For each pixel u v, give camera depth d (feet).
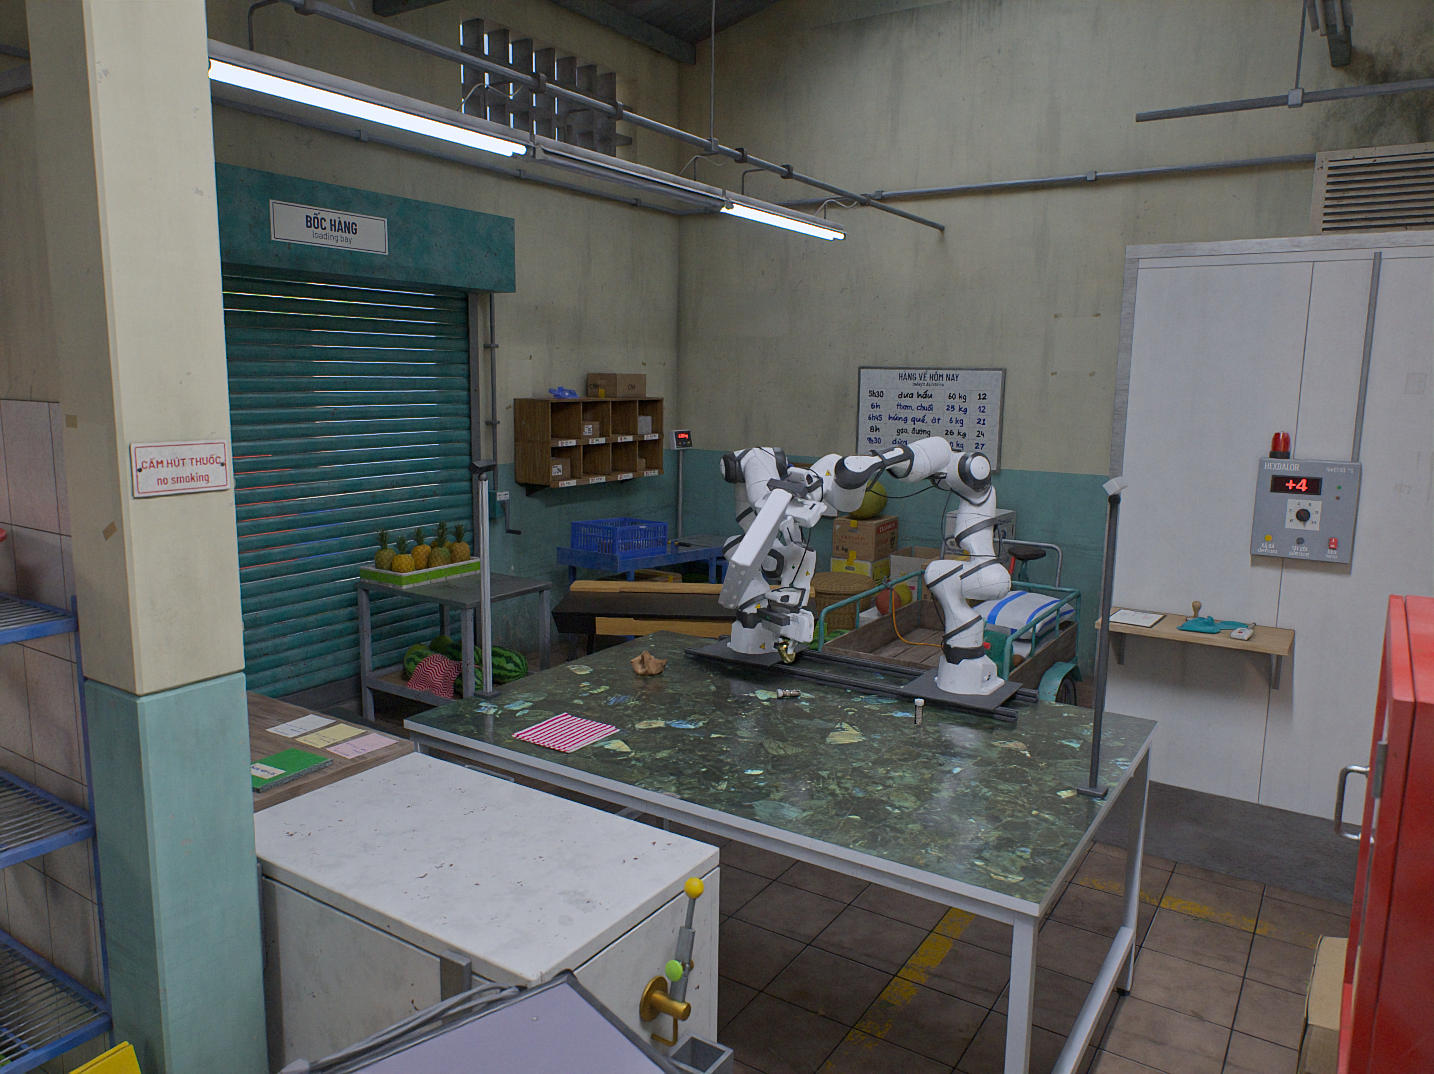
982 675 9.917
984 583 9.657
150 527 5.672
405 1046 3.764
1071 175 19.321
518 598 21.046
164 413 5.676
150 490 5.636
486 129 11.275
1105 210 19.190
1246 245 11.404
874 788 7.875
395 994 6.049
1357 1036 3.526
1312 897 11.817
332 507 16.855
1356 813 11.507
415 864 6.591
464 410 19.073
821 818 7.329
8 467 6.554
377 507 17.626
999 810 7.510
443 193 18.383
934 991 9.903
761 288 23.437
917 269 21.343
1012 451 20.716
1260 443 11.580
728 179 23.561
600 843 6.923
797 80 22.310
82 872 6.685
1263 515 11.447
